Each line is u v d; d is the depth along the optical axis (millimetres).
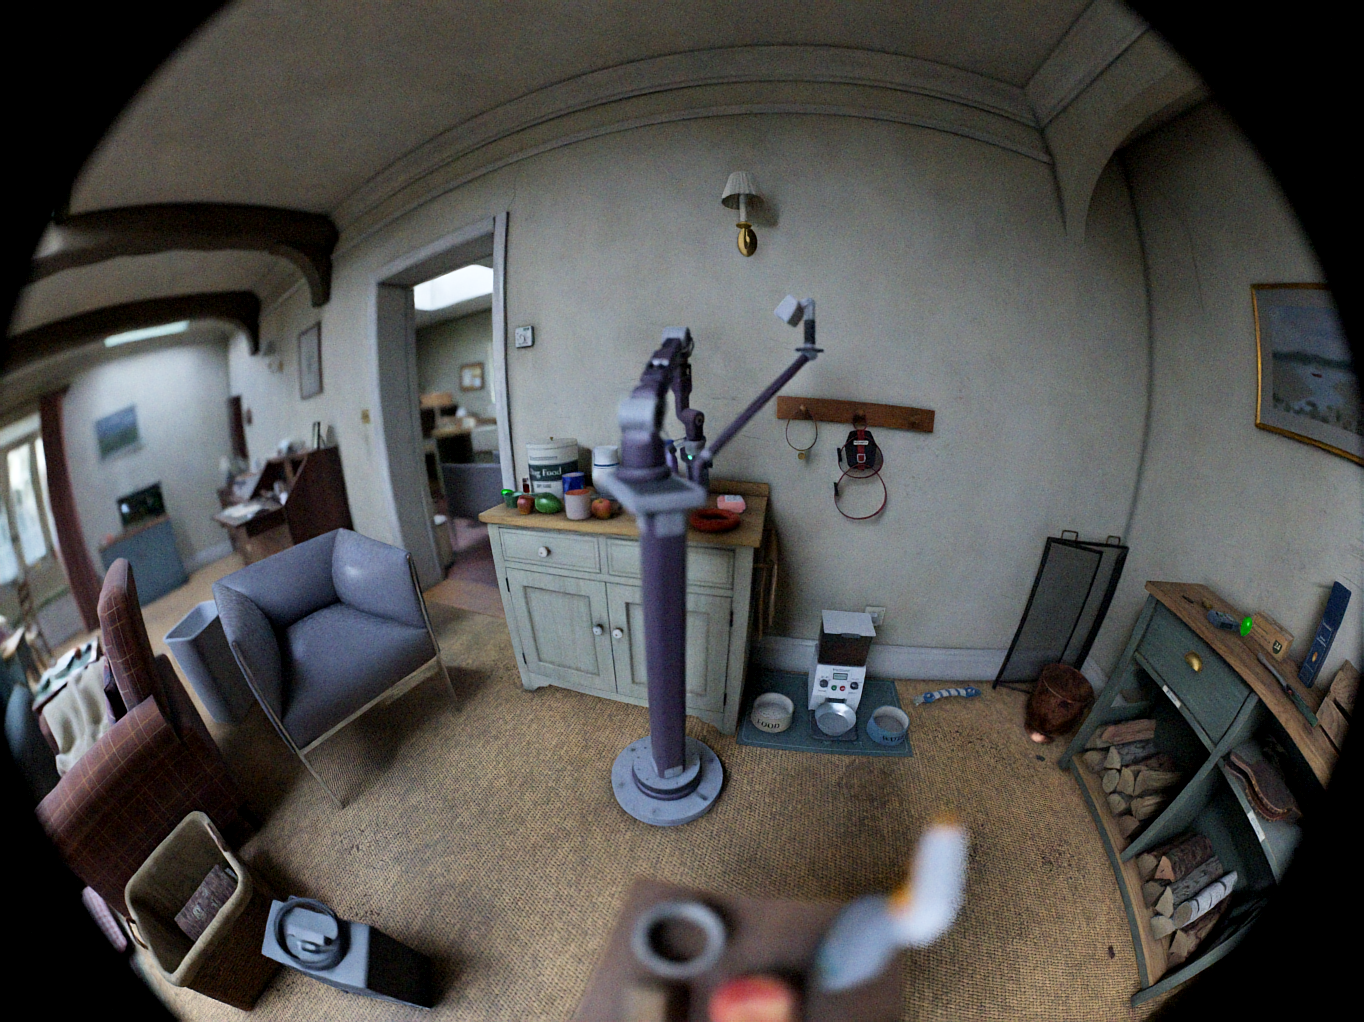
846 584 1499
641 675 1344
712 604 1165
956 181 836
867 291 1116
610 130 1062
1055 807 728
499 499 2697
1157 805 371
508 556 1314
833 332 1202
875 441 1291
